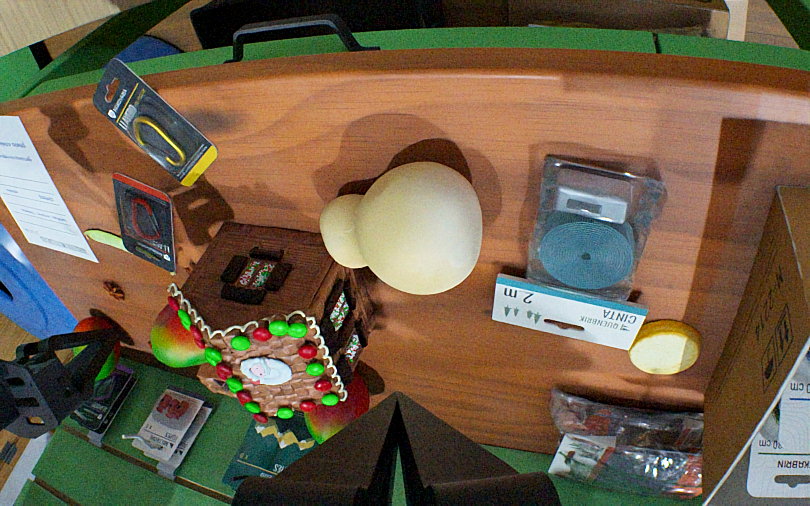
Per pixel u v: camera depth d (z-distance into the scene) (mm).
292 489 82
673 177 286
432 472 100
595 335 385
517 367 469
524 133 300
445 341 473
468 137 314
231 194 419
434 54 304
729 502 343
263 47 449
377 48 386
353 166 359
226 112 358
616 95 264
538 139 300
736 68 244
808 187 253
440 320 453
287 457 588
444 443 113
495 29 385
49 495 630
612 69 260
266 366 374
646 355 386
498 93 287
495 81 282
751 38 881
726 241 302
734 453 290
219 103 353
